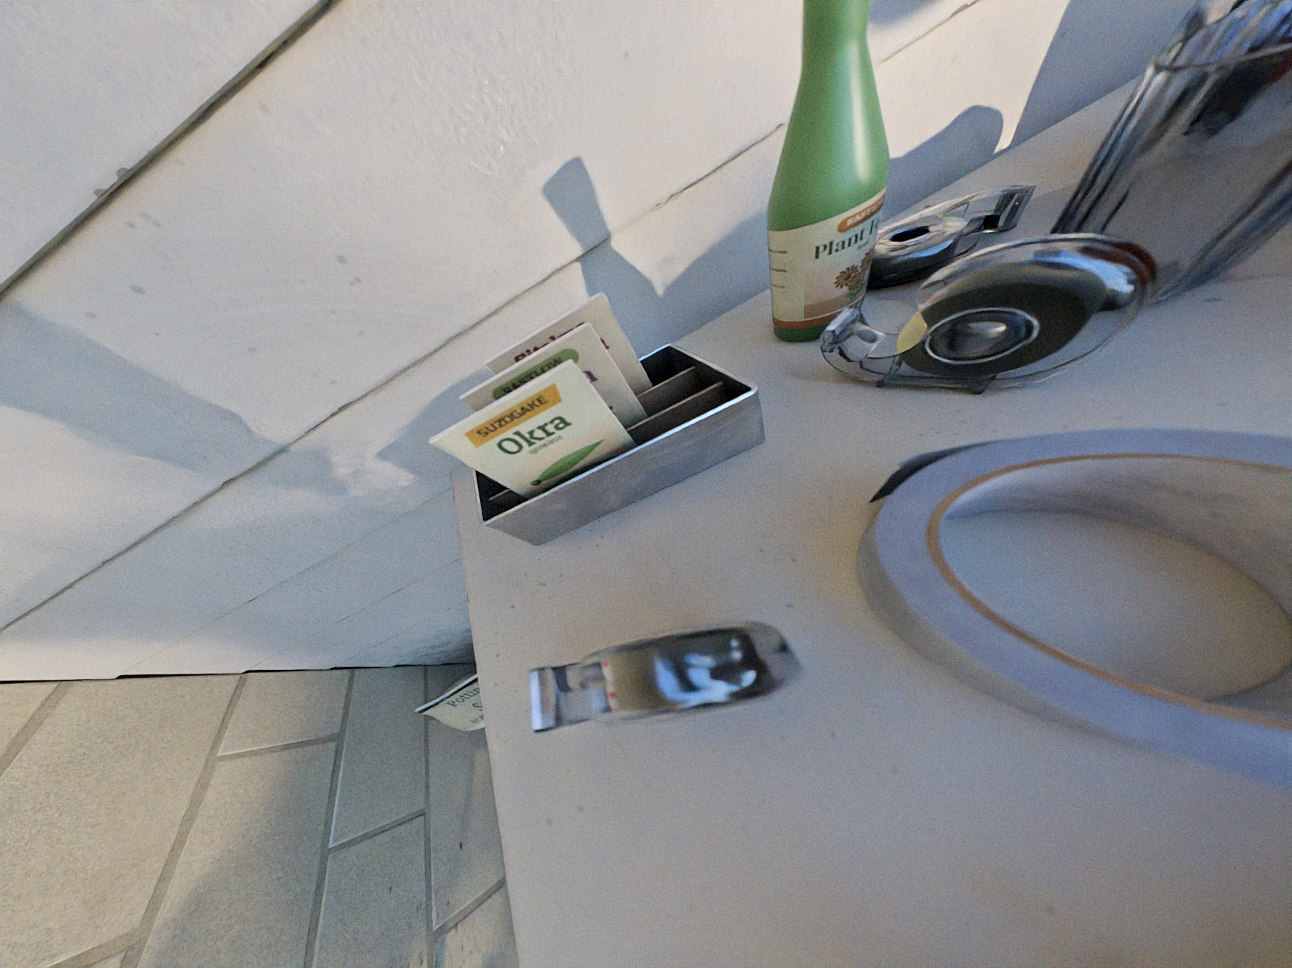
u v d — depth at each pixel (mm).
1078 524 120
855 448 174
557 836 130
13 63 135
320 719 654
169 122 155
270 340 235
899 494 113
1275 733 61
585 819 129
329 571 466
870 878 94
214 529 349
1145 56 268
